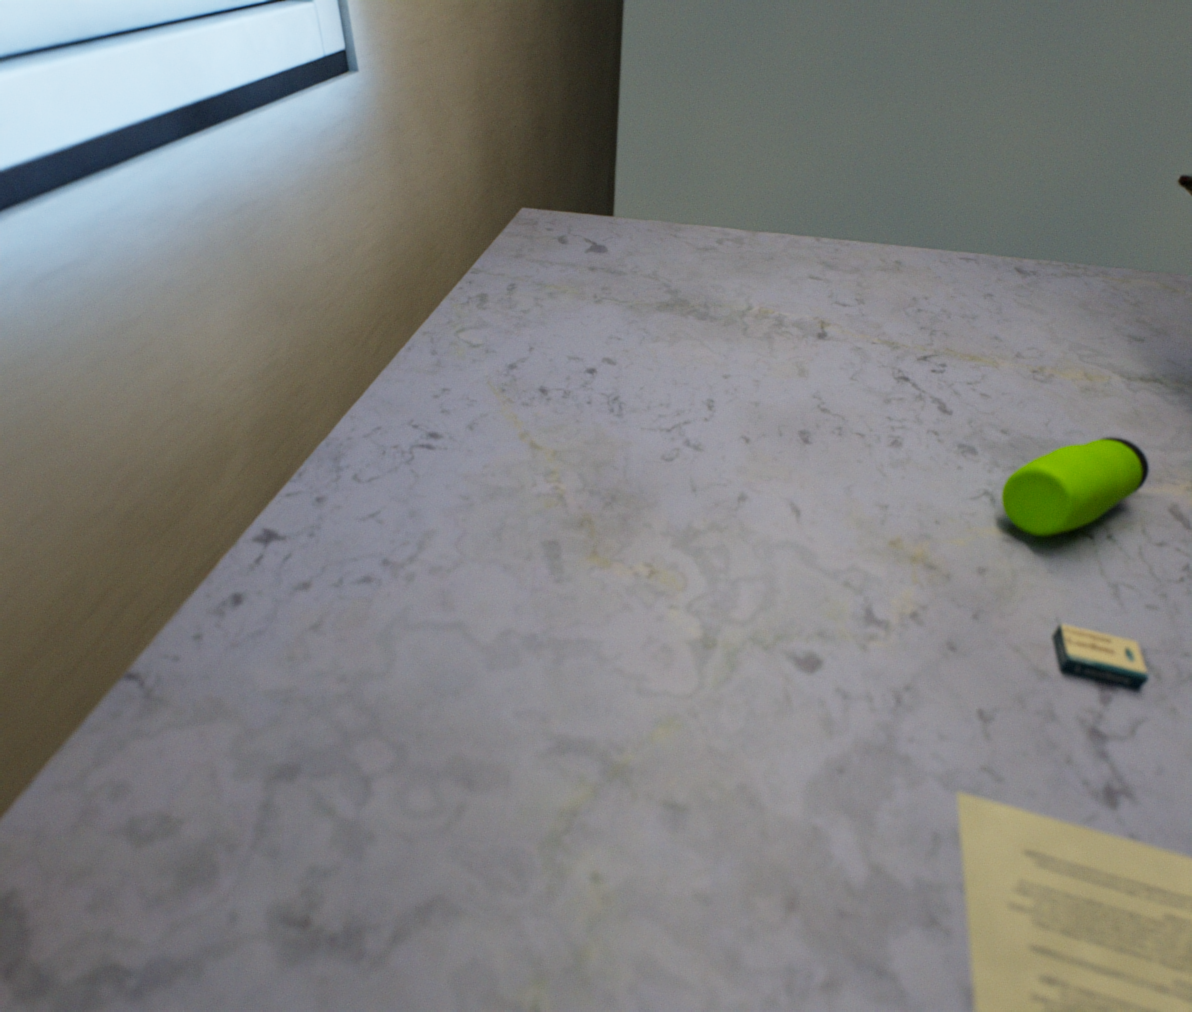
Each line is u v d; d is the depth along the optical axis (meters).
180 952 0.380
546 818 0.441
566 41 1.744
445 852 0.423
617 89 2.471
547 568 0.602
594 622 0.559
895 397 0.823
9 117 0.475
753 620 0.565
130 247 0.575
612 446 0.736
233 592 0.571
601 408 0.789
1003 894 0.415
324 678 0.513
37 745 0.561
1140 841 0.441
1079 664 0.527
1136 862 0.431
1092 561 0.627
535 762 0.468
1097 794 0.463
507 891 0.408
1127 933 0.401
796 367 0.869
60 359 0.529
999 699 0.516
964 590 0.597
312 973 0.375
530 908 0.402
